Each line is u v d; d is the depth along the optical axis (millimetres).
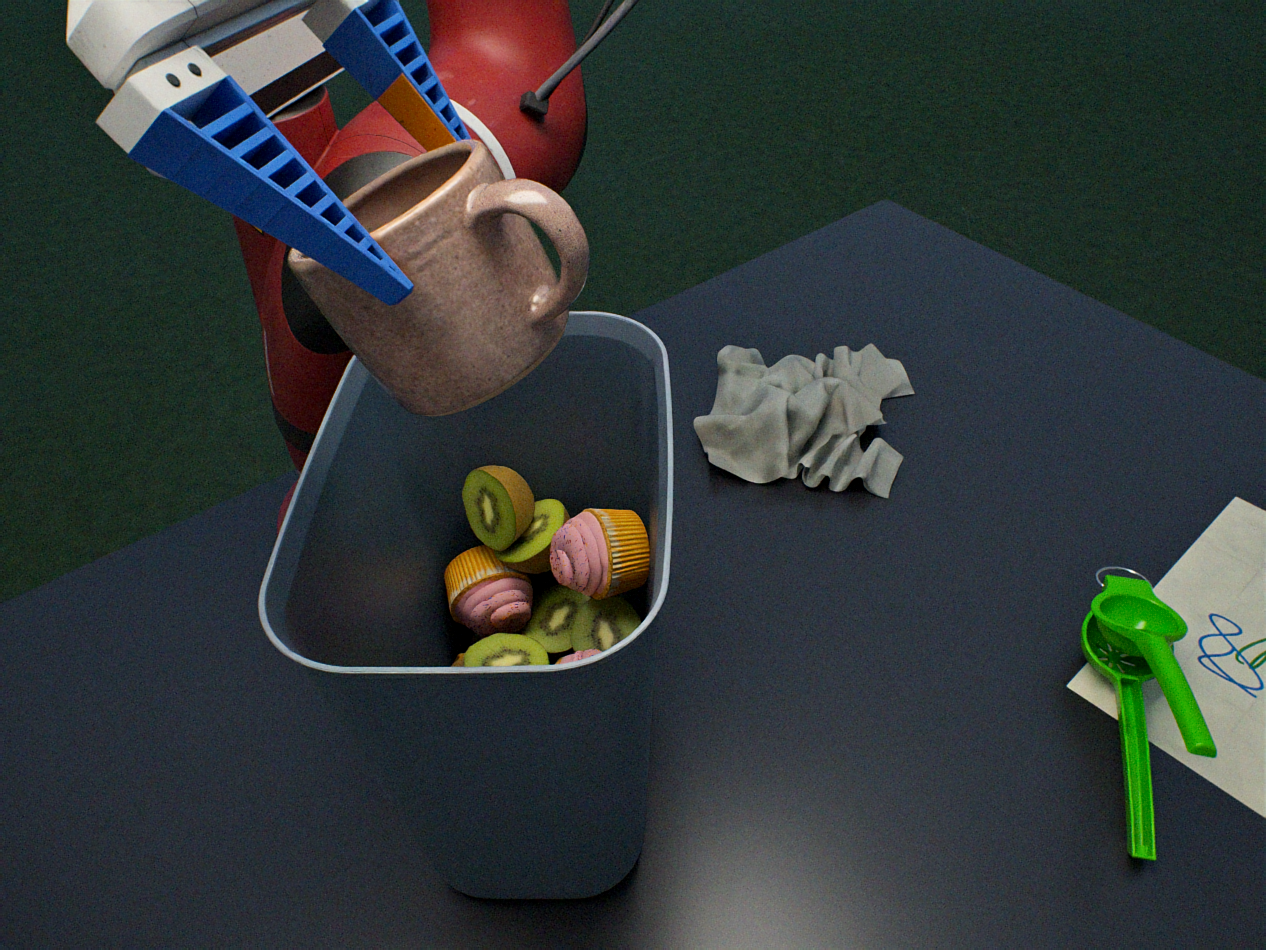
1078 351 1056
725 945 618
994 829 668
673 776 705
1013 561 842
